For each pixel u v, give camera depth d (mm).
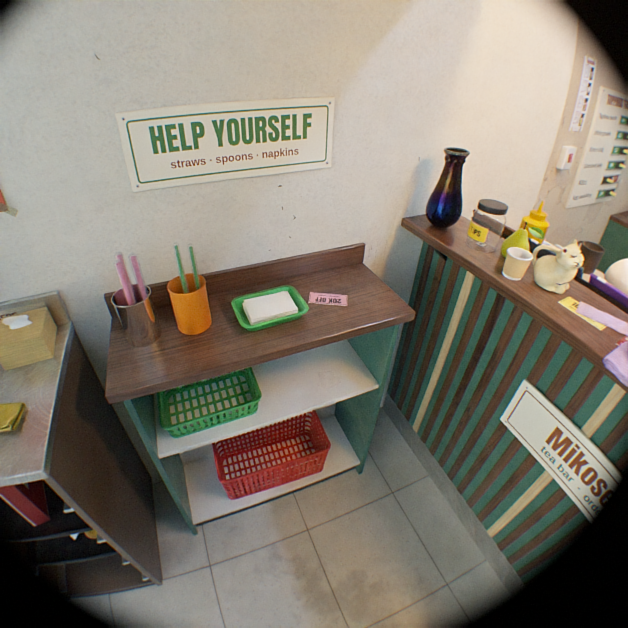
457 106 974
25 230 739
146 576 996
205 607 1036
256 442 1497
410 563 1150
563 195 1394
